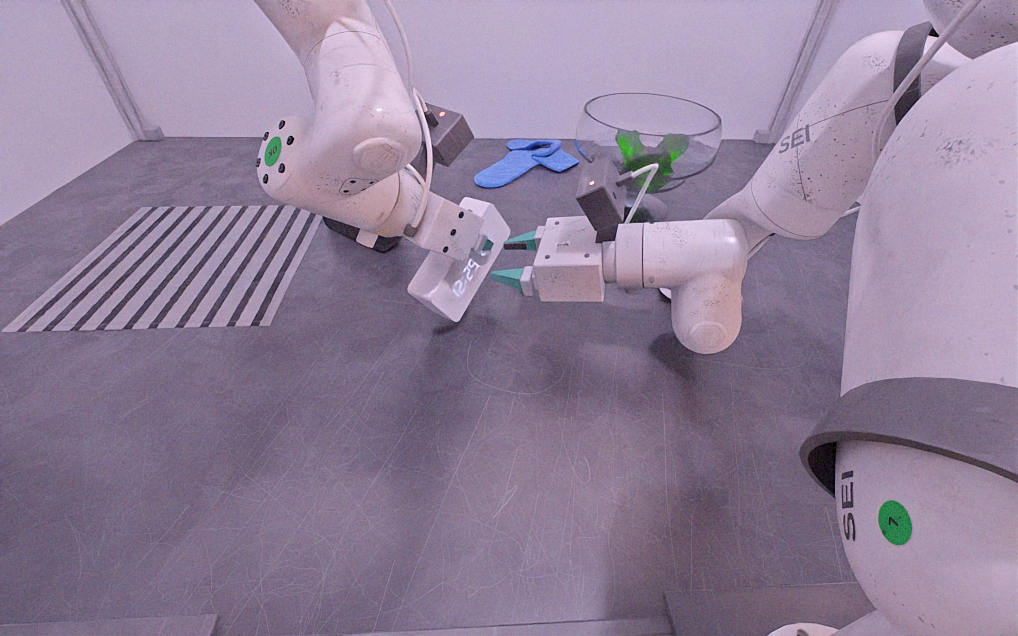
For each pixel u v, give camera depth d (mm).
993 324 110
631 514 422
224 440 471
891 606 119
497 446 473
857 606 337
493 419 499
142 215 815
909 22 809
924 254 135
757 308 656
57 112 889
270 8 333
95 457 453
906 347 131
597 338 601
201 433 477
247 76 1030
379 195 416
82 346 568
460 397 521
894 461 123
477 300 655
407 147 344
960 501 104
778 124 1135
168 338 582
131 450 460
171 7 938
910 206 147
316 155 341
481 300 655
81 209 828
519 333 604
